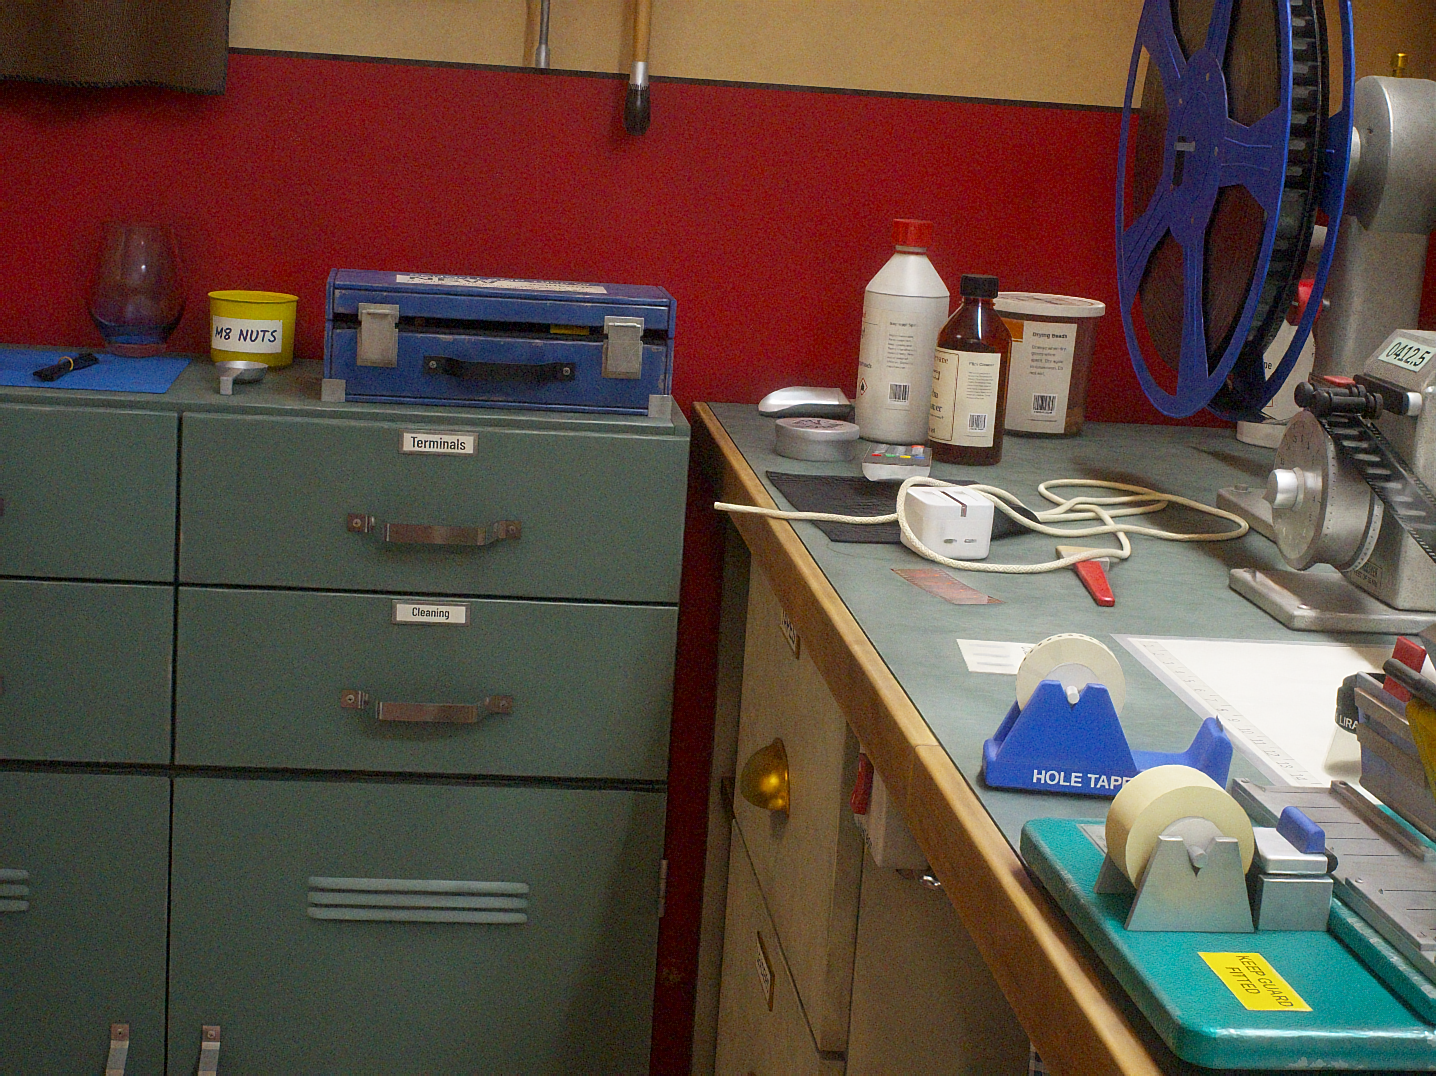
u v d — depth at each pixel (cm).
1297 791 96.2
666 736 194.4
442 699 191.8
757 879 180.0
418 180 212.6
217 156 210.3
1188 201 169.3
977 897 98.1
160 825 191.4
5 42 199.5
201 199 210.9
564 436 188.4
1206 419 225.0
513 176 213.4
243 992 195.1
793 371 219.8
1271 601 144.9
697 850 228.4
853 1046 147.7
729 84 213.7
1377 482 135.6
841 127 215.6
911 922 146.4
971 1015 148.1
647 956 198.2
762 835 176.5
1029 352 208.7
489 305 190.9
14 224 209.6
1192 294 167.6
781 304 218.4
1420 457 141.2
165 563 187.1
